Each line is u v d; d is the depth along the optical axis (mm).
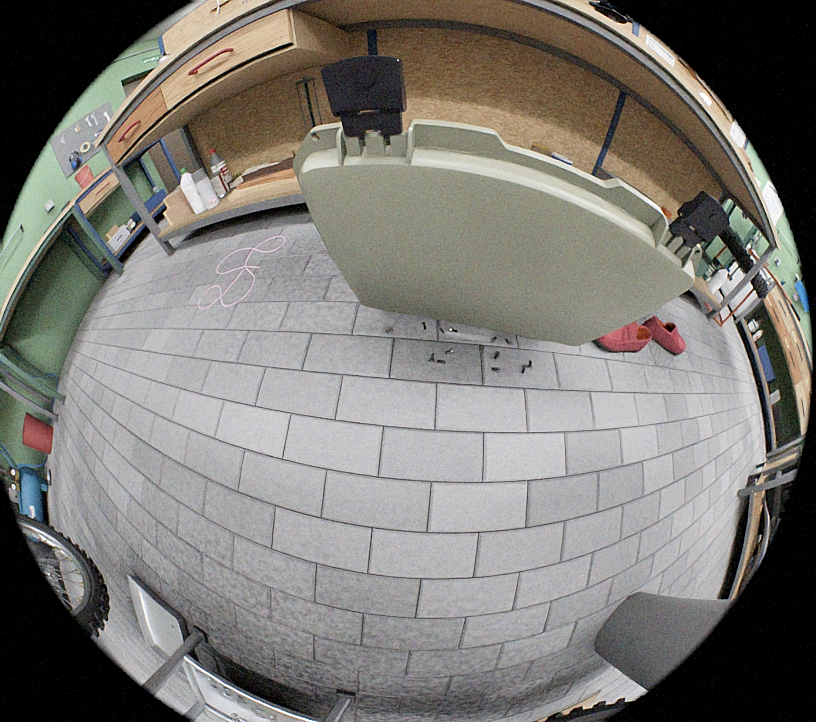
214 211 644
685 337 524
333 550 331
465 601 275
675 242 93
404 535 346
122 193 777
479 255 219
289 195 633
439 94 572
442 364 493
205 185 560
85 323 716
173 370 500
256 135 718
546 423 427
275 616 244
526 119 584
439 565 317
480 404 452
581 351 503
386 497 379
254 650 175
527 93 457
